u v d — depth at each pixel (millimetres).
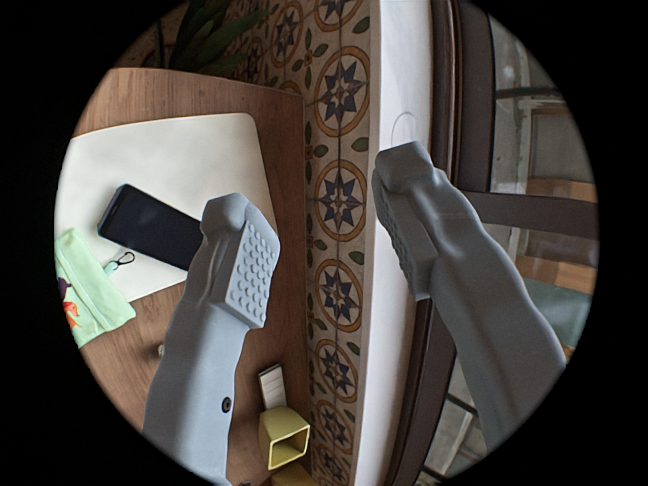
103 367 290
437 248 54
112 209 267
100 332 270
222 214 75
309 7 446
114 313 276
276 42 559
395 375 490
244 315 68
